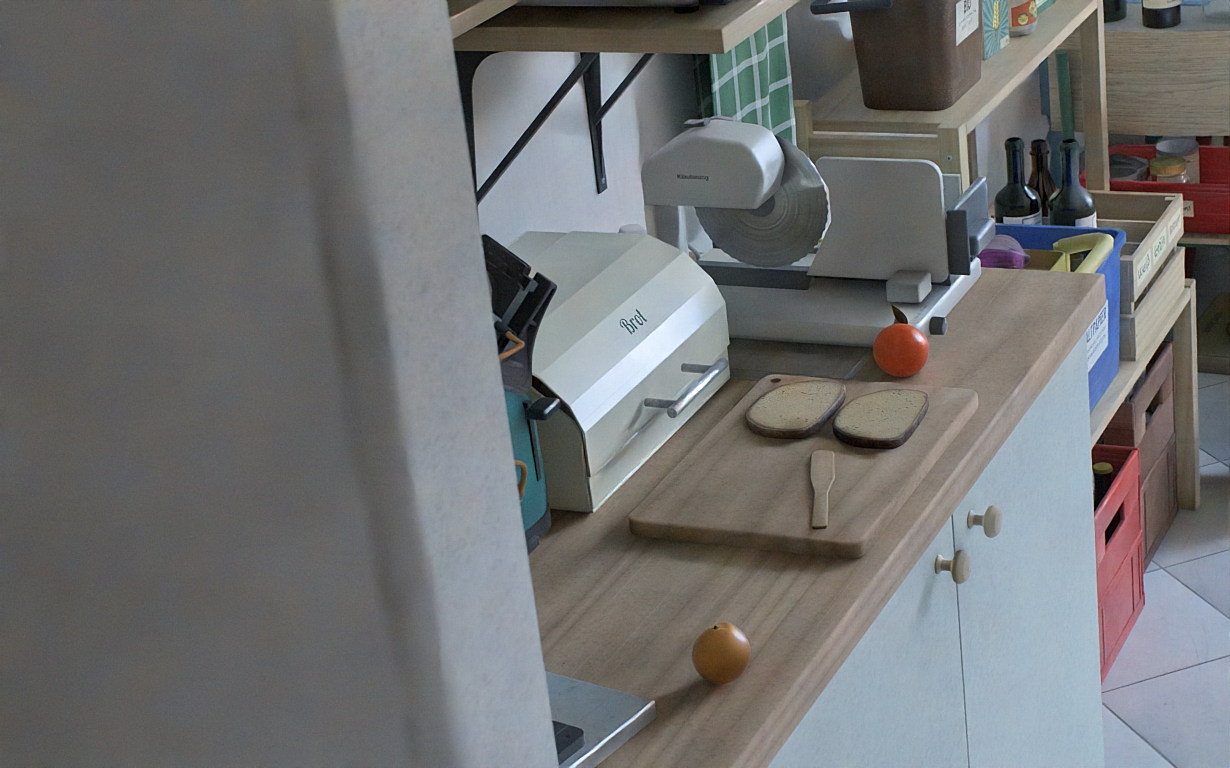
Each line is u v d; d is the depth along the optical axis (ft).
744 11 7.794
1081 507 9.397
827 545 7.211
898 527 7.363
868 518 7.312
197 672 1.094
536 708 4.398
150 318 1.043
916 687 7.744
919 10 10.881
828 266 8.999
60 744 1.010
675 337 8.116
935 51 10.949
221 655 1.110
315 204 1.157
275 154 1.119
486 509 4.171
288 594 1.157
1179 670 12.058
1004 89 11.335
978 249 8.888
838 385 8.195
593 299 7.995
